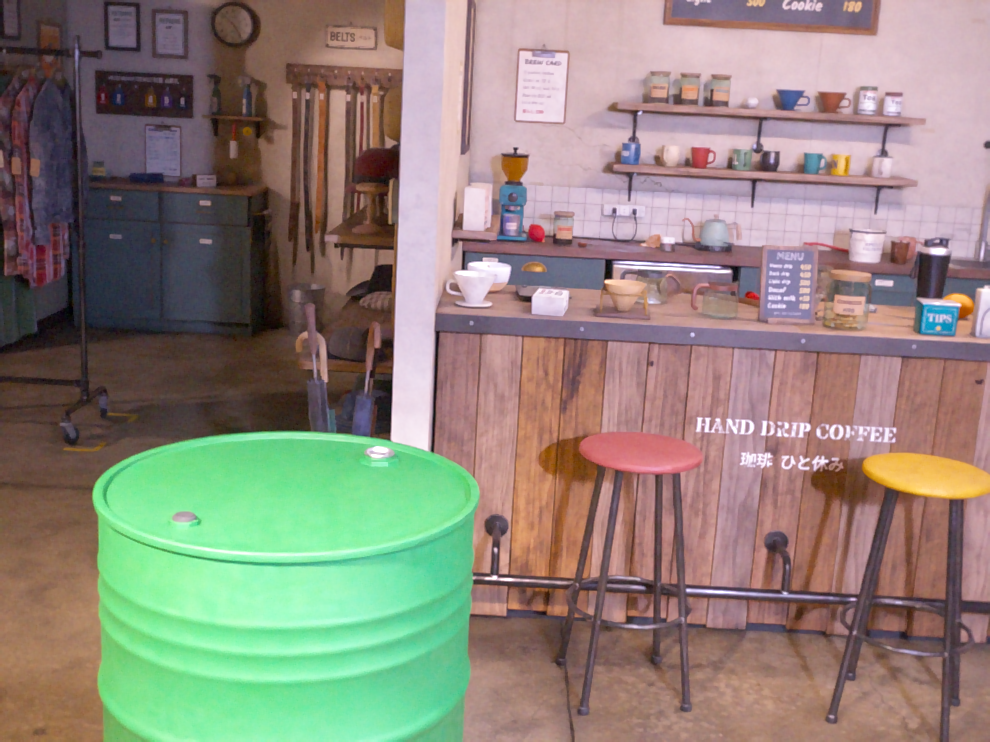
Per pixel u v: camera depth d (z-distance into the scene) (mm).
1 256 4895
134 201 7116
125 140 7450
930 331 3295
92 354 6627
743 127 5299
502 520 3435
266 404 5779
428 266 3154
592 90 5278
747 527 3433
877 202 5344
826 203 5357
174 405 5676
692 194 5362
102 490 1813
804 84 5251
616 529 3444
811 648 3452
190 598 1638
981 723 3073
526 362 3337
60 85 4894
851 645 2996
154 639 1678
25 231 4798
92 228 7154
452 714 1866
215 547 1612
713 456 3384
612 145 5329
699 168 5169
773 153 5150
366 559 1649
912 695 3203
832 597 3290
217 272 7197
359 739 1710
